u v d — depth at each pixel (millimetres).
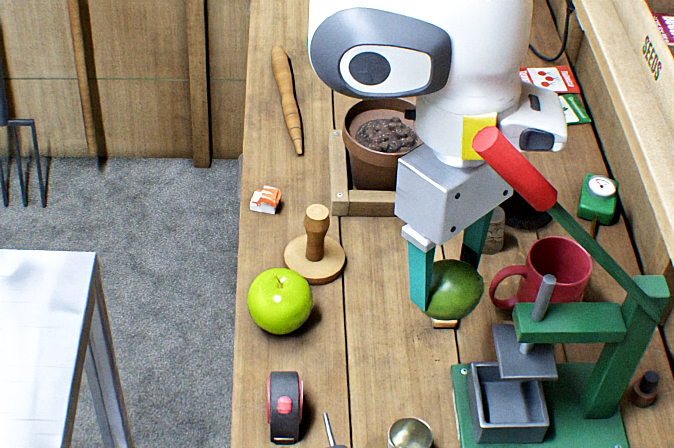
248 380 1125
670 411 1117
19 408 1084
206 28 2400
